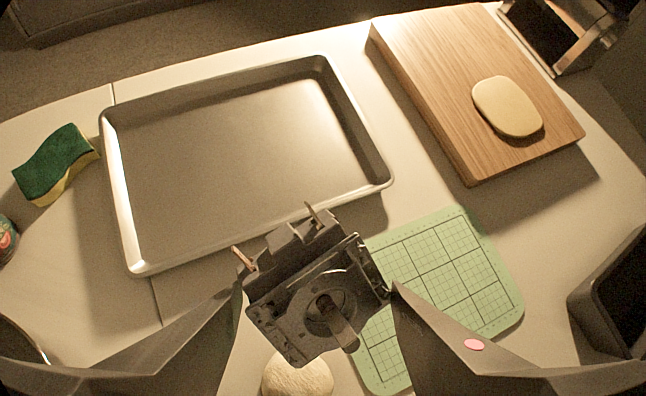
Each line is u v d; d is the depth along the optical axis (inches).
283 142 18.13
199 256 14.41
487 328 15.24
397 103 20.18
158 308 14.16
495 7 25.76
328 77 20.02
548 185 19.09
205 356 3.45
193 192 16.41
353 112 18.77
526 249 17.24
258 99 19.10
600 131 21.59
